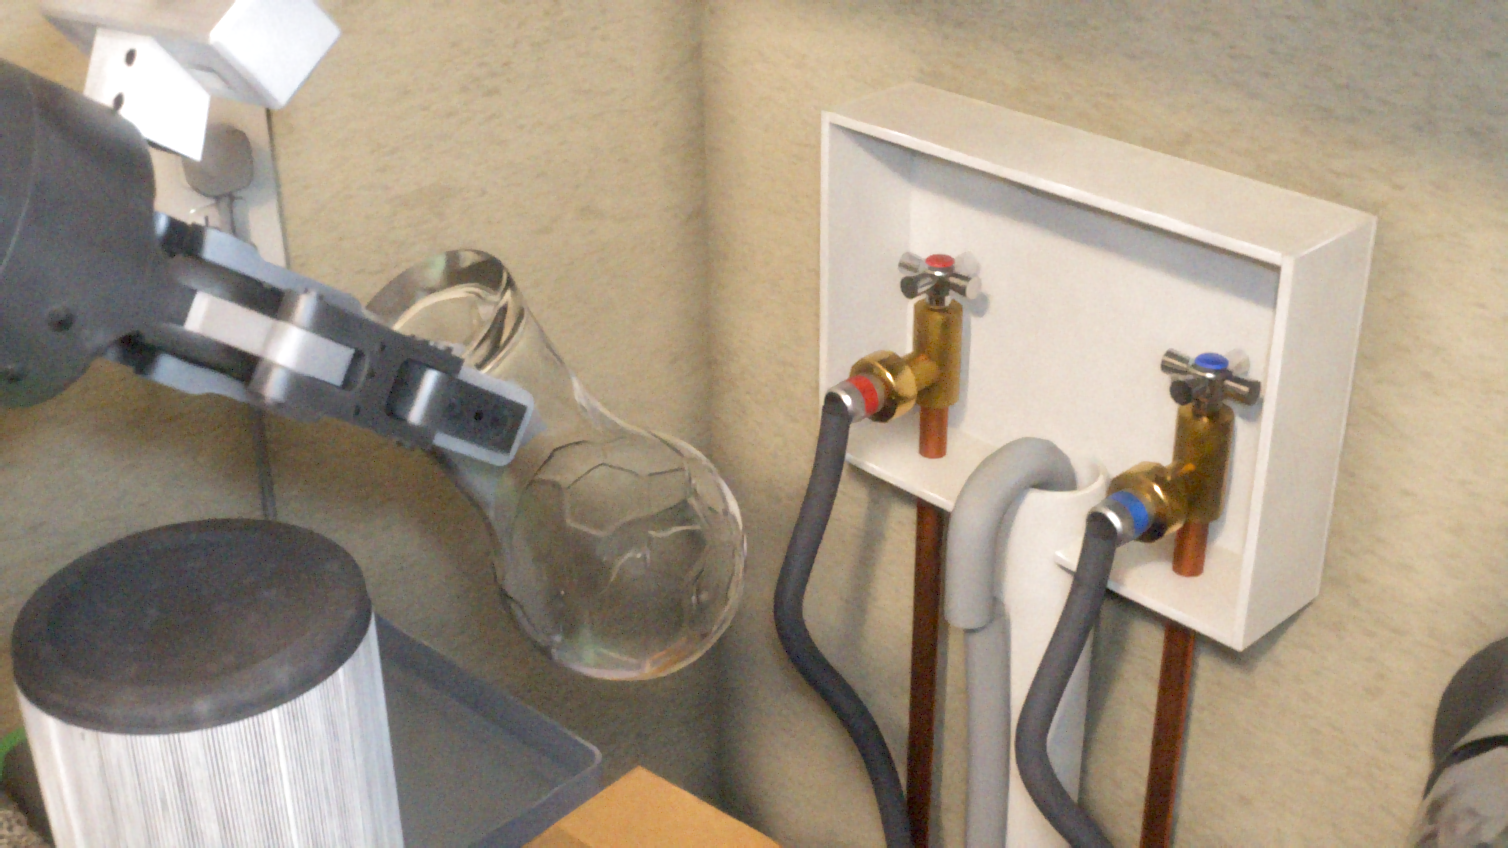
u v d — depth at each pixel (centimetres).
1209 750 98.0
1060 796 86.5
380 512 104.5
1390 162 78.6
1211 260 86.9
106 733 51.8
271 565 58.6
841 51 101.2
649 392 116.6
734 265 114.4
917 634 106.3
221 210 89.0
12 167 37.7
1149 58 86.2
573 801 82.0
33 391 40.5
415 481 105.5
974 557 90.4
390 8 93.7
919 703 108.4
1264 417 79.5
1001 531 95.4
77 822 54.2
